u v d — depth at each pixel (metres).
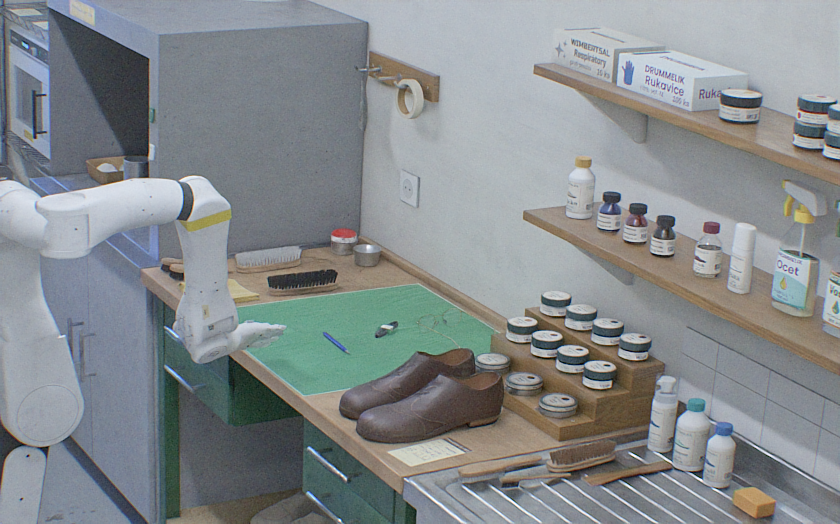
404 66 4.147
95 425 4.769
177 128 4.153
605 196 3.287
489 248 3.954
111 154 5.020
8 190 3.046
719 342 3.261
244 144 4.255
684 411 3.361
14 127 5.677
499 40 3.797
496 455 3.246
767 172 3.077
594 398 3.331
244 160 4.270
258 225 4.350
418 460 3.208
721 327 3.252
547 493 3.105
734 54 3.111
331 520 4.288
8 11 5.491
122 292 4.409
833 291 2.778
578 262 3.646
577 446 3.231
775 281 2.905
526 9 3.686
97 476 4.958
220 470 4.522
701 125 2.901
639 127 3.361
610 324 3.459
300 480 4.656
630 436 3.347
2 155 5.769
